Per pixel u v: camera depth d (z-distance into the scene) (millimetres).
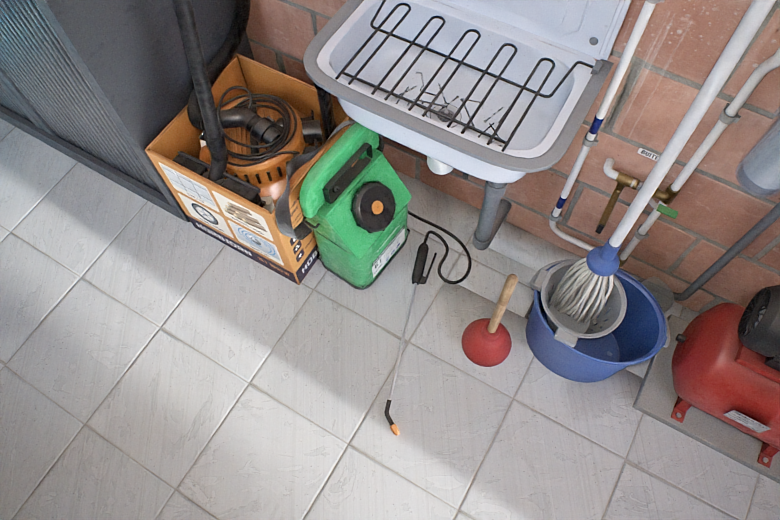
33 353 1563
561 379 1510
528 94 1189
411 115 1015
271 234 1403
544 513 1363
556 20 1054
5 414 1487
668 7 937
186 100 1480
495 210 1370
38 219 1761
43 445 1450
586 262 1233
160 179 1532
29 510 1378
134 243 1716
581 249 1640
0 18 1252
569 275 1327
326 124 1498
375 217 1410
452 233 1714
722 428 1414
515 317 1591
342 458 1429
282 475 1412
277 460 1429
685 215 1309
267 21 1540
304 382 1518
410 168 1768
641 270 1569
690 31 950
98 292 1644
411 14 1183
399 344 1561
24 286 1657
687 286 1518
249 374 1529
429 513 1368
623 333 1506
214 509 1378
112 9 1151
